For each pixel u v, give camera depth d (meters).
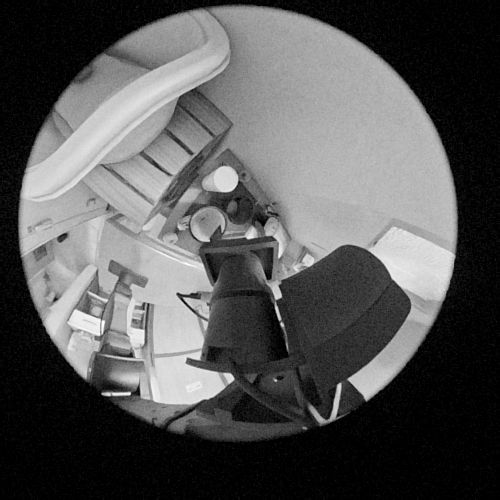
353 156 0.069
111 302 0.074
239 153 0.282
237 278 0.069
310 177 0.184
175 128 0.118
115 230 0.168
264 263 0.129
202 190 0.285
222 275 0.085
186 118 0.118
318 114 0.060
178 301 0.384
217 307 0.050
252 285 0.062
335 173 0.122
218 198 0.321
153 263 0.273
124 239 0.193
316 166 0.147
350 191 0.118
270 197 0.431
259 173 0.322
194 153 0.165
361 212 0.120
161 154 0.128
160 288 0.311
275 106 0.087
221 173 0.159
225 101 0.112
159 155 0.127
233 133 0.206
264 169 0.284
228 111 0.138
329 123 0.060
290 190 0.287
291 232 0.632
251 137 0.191
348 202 0.140
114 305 0.073
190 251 0.330
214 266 0.130
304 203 0.287
